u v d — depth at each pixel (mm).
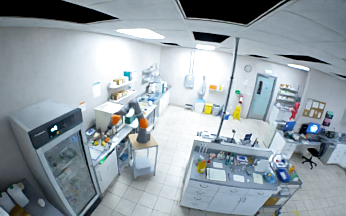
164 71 6268
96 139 2302
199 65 5668
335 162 1874
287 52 1521
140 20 1319
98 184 1896
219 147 2045
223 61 5269
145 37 3129
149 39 3458
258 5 529
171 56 5959
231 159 1920
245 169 1705
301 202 1451
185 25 1412
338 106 2011
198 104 5804
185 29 1630
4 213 235
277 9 473
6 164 996
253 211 1494
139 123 2301
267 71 4646
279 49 1511
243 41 1723
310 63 1677
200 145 2040
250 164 1744
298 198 1571
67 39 1688
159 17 1157
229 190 1527
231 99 5588
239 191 1480
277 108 4533
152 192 2270
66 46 1705
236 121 5250
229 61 5180
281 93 4504
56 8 772
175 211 1893
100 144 2186
